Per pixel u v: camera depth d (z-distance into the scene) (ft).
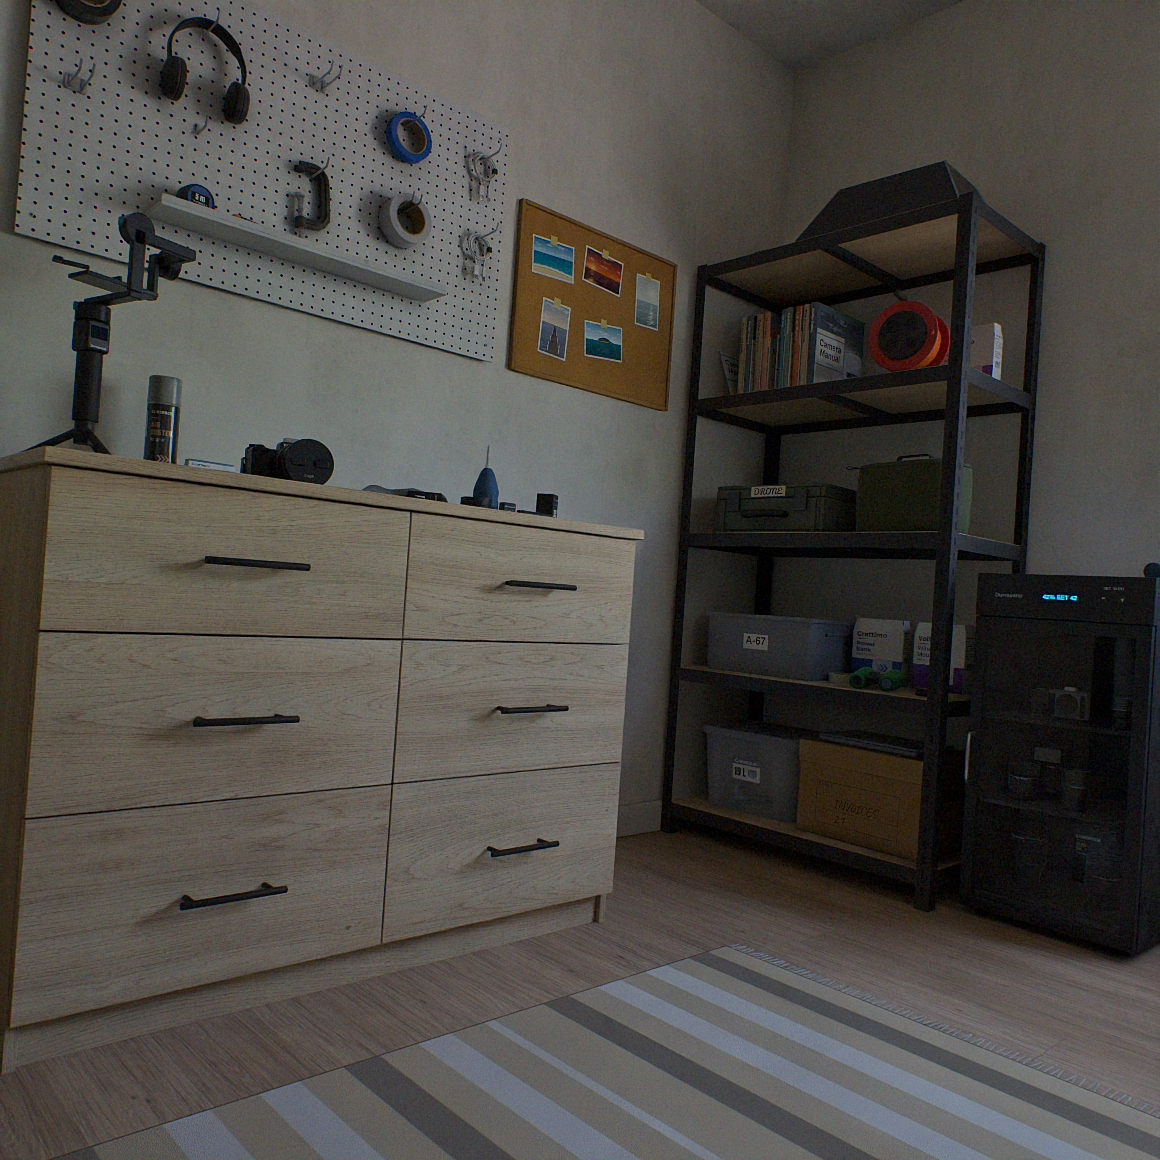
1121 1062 5.266
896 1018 5.598
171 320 6.442
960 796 8.469
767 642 9.363
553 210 8.612
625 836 9.562
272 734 5.123
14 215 5.794
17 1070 4.414
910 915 7.631
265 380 6.904
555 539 6.441
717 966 6.219
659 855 8.930
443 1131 4.118
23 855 4.334
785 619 9.187
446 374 7.964
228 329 6.708
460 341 7.953
